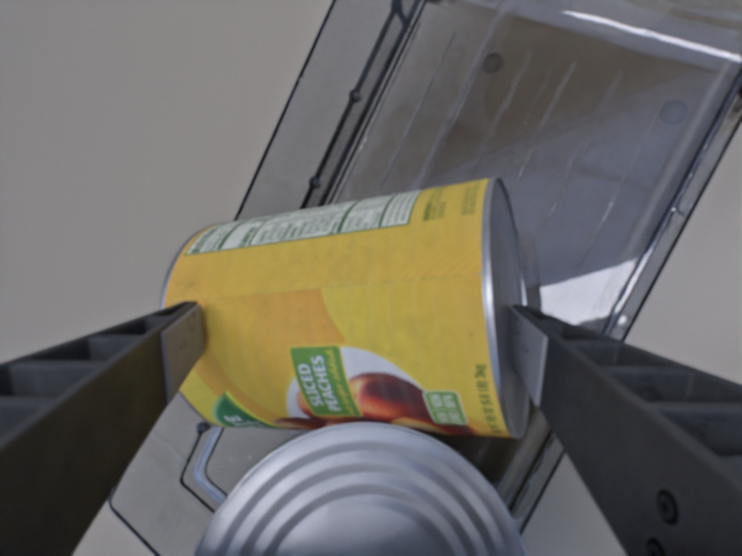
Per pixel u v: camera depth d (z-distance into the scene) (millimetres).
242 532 105
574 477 255
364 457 113
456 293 117
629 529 80
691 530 66
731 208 243
